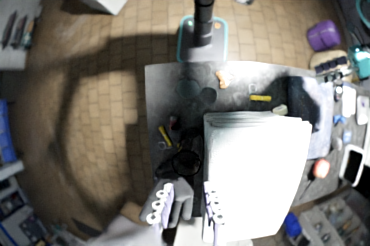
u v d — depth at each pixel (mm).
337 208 1015
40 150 2272
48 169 2319
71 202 2348
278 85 415
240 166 256
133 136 1723
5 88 2550
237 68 433
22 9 1117
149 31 1466
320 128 334
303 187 450
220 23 1114
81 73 1714
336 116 352
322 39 833
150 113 511
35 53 1881
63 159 2097
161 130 497
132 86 1616
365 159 264
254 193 261
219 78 439
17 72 2162
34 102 2068
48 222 3373
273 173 246
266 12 1169
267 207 260
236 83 443
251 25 1254
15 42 1216
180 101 485
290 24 1126
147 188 1832
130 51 1546
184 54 1230
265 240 1709
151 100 502
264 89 428
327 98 336
